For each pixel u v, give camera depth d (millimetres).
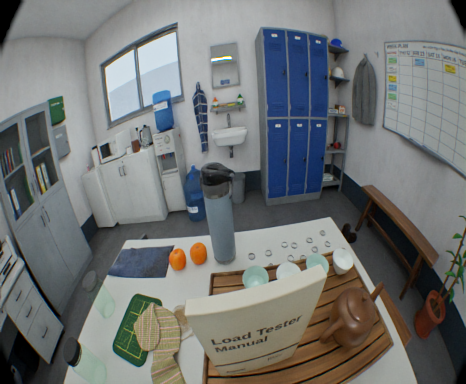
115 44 1452
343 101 1821
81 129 1618
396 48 649
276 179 1966
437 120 408
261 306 127
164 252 546
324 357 208
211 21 1542
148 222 2101
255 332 148
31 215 563
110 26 1298
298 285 130
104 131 1969
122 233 1928
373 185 1442
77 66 1255
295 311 144
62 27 588
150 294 408
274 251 510
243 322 134
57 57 775
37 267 565
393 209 989
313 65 1420
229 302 126
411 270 700
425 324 359
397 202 1050
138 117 1969
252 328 142
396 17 478
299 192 2050
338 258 367
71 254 1122
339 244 478
